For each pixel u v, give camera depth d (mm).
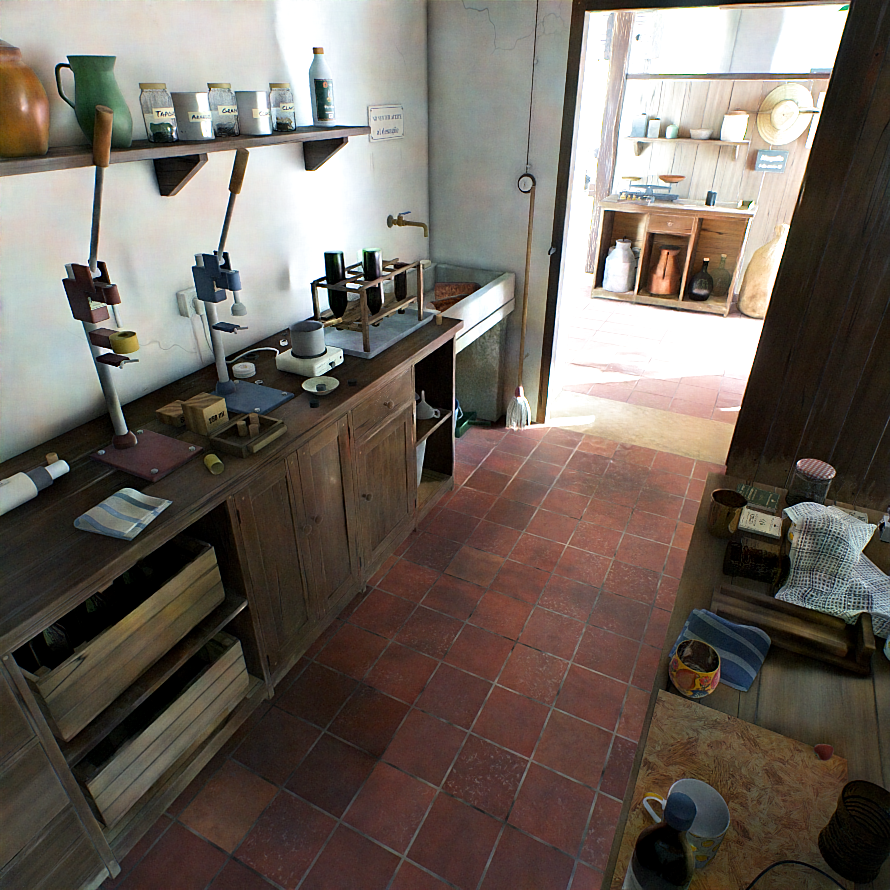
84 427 1797
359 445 2138
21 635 1150
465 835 1641
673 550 2642
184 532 1770
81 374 1781
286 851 1606
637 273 5427
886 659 1177
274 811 1694
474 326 2950
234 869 1569
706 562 1415
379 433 2241
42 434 1719
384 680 2066
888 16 2096
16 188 1518
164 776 1686
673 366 4358
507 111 2938
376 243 2971
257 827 1658
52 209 1605
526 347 3448
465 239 3327
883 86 2171
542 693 2023
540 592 2423
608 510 2889
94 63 1446
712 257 5500
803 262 2538
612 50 5163
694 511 2883
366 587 2446
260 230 2277
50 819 1336
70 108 1586
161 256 1929
